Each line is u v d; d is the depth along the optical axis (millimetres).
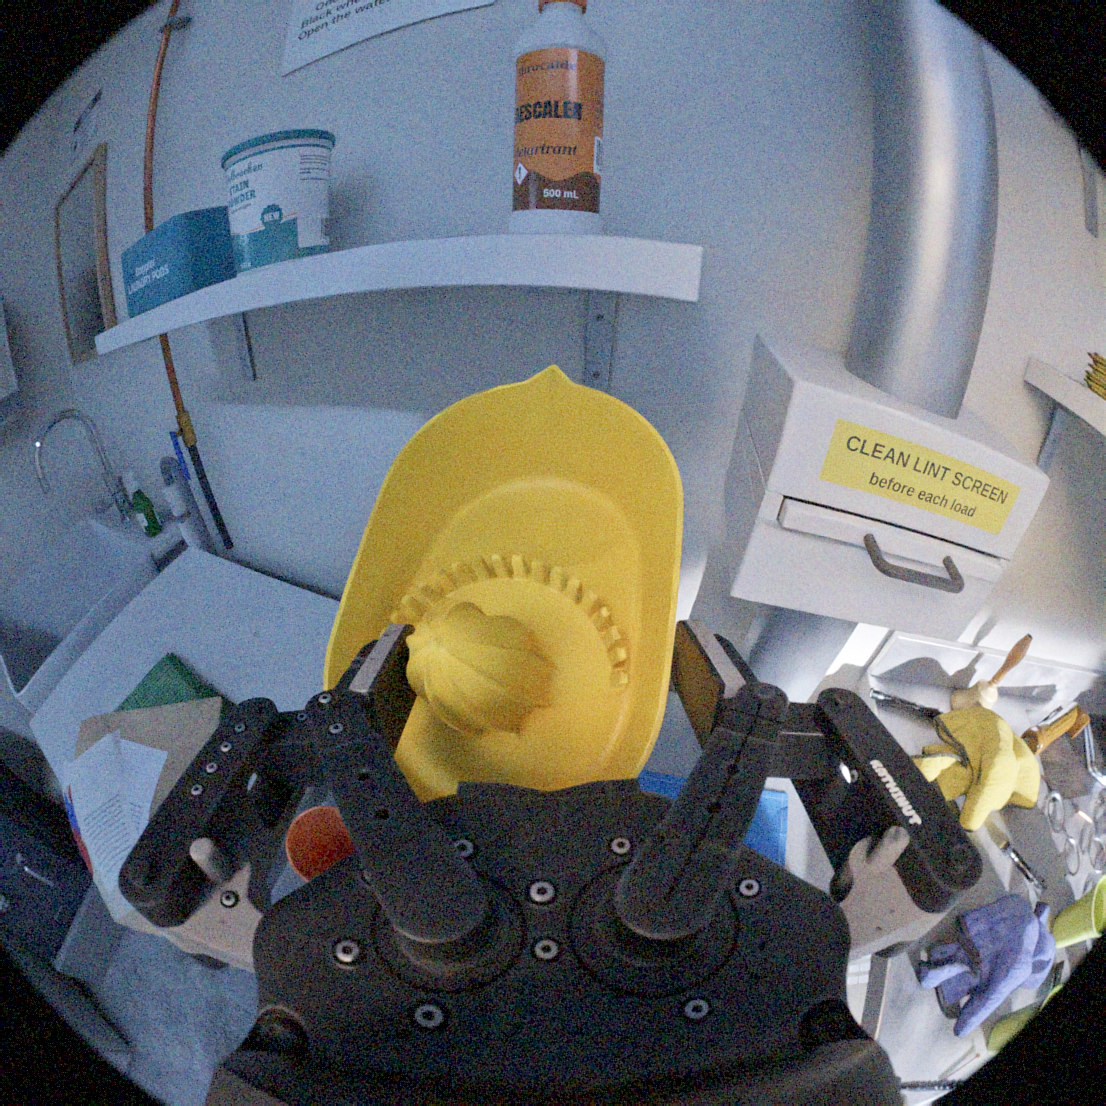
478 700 108
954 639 255
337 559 703
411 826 52
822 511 238
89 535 857
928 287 167
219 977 575
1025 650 327
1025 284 182
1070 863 159
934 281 162
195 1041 344
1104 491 223
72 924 353
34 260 397
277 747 78
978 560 206
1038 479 163
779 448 231
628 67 212
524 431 201
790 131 210
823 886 325
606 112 248
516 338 406
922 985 157
